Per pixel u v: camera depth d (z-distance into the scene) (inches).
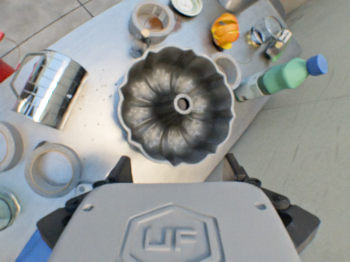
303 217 3.79
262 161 16.27
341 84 15.65
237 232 2.68
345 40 21.19
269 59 24.78
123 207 3.32
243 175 5.10
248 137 21.29
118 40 17.33
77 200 4.53
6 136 11.93
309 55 26.17
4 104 13.32
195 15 20.77
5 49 39.06
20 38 40.50
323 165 11.12
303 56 27.60
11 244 12.66
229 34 18.87
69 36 15.62
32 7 41.72
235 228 2.76
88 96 16.07
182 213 3.15
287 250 2.32
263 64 24.21
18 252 12.79
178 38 19.72
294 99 20.18
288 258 2.19
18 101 10.69
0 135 13.08
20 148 13.14
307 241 3.37
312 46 27.98
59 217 4.04
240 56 22.75
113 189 3.88
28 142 13.93
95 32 16.54
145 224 2.95
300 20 49.70
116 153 16.66
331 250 7.17
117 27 17.35
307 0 69.16
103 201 3.50
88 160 15.72
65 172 14.92
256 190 3.71
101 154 16.17
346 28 23.59
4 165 11.73
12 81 9.89
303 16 51.25
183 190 3.79
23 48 40.76
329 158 11.14
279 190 12.38
